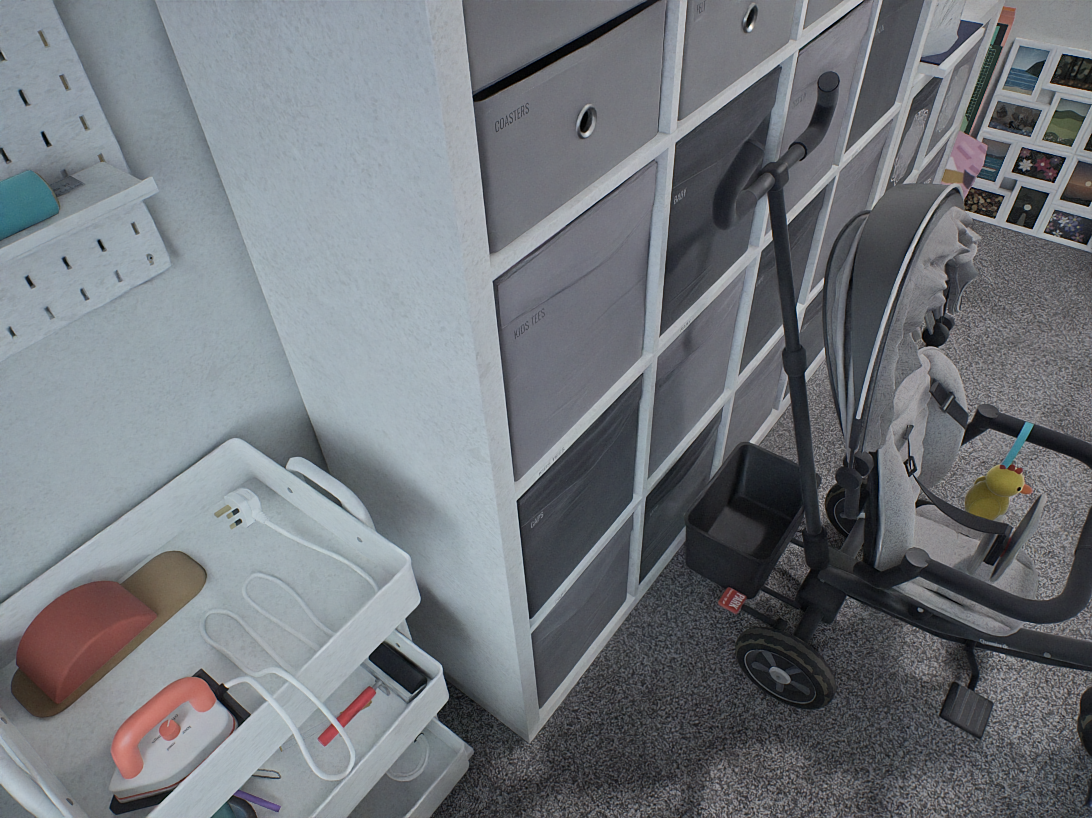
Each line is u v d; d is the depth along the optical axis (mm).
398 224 743
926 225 1025
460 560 1164
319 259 881
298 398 1194
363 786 1074
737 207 1053
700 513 1642
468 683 1530
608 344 1063
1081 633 1633
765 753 1486
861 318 1001
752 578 1547
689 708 1554
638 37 809
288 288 975
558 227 824
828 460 1991
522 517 1071
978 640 1427
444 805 1442
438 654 1539
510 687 1379
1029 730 1498
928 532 1409
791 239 1509
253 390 1116
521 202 763
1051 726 1501
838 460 1990
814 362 2195
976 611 1313
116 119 812
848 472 1102
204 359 1026
